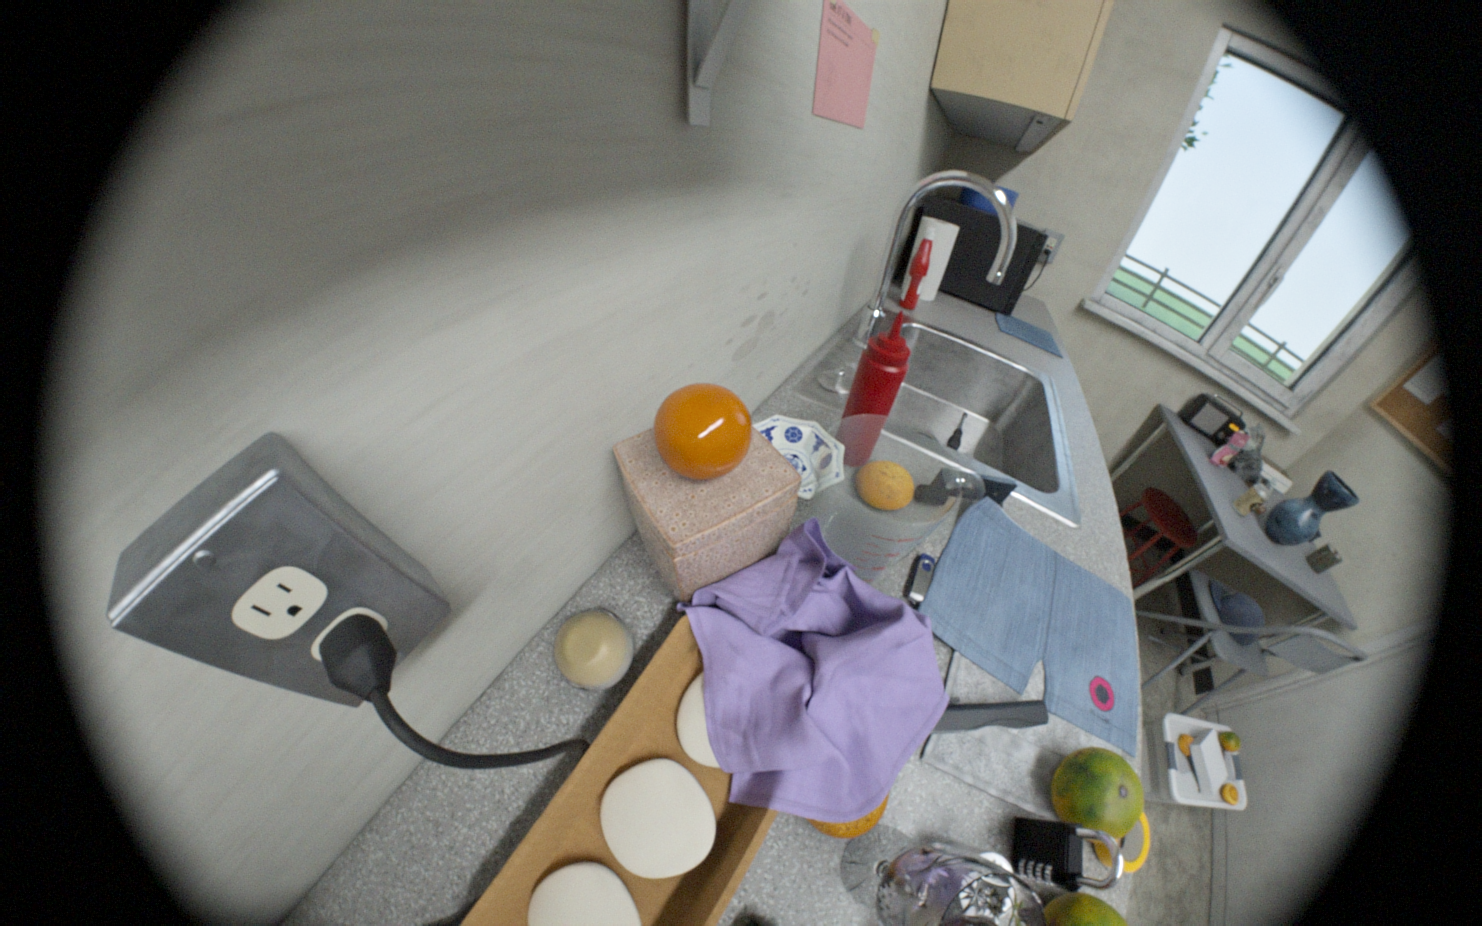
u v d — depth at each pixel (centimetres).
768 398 55.0
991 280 47.7
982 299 96.4
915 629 22.8
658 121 17.1
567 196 15.6
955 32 42.7
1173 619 84.3
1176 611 117.9
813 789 19.6
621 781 21.0
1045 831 16.5
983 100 51.5
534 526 25.2
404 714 18.6
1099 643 29.1
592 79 12.5
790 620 27.5
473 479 18.9
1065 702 25.4
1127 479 139.3
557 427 23.3
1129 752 21.4
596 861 17.9
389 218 9.4
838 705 23.1
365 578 11.1
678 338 30.5
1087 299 109.2
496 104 10.0
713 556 26.3
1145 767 68.4
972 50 43.8
